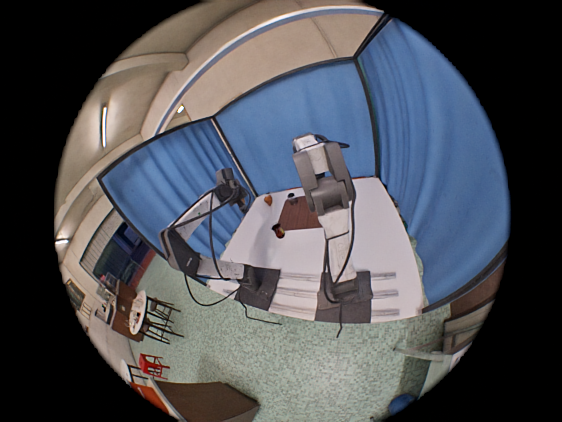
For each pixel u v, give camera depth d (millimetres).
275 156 949
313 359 698
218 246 820
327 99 571
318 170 261
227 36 468
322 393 383
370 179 817
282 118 727
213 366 748
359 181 849
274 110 701
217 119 800
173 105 295
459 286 89
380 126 512
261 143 891
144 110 1110
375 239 506
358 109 563
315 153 237
